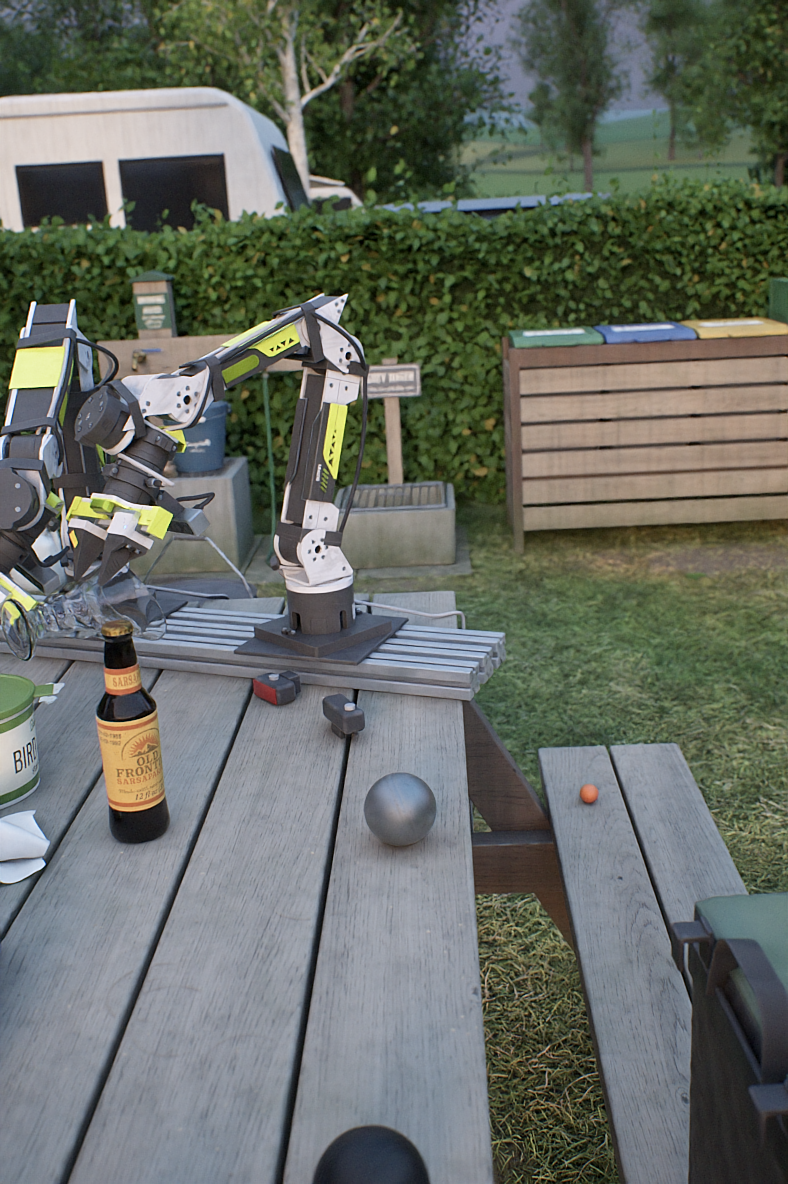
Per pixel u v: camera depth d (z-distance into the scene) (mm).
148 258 5231
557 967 2200
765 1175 809
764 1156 812
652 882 1686
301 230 5208
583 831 1801
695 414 4836
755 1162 830
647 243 5218
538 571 4655
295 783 1339
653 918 1570
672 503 4836
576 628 3973
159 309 5023
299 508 1609
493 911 2381
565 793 1922
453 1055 889
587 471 4806
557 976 2170
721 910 931
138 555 1401
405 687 1568
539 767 2066
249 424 5498
